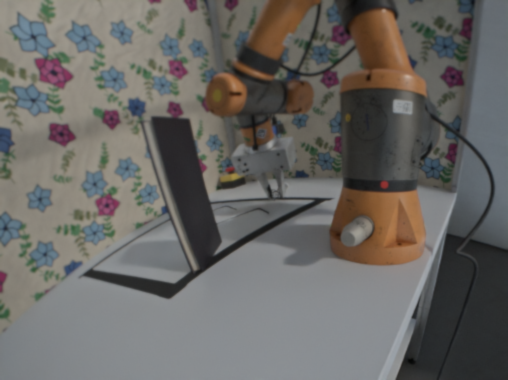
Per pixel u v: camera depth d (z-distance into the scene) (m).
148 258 0.337
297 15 0.116
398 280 0.252
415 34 0.306
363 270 0.265
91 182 0.329
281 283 0.249
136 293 0.257
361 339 0.194
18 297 0.256
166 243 0.378
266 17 0.110
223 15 0.287
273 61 0.163
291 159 0.411
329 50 0.383
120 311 0.232
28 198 0.205
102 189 0.367
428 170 0.609
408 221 0.248
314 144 0.642
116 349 0.188
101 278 0.312
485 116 1.387
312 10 0.285
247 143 0.351
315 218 0.394
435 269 0.806
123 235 0.491
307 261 0.280
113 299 0.254
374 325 0.205
